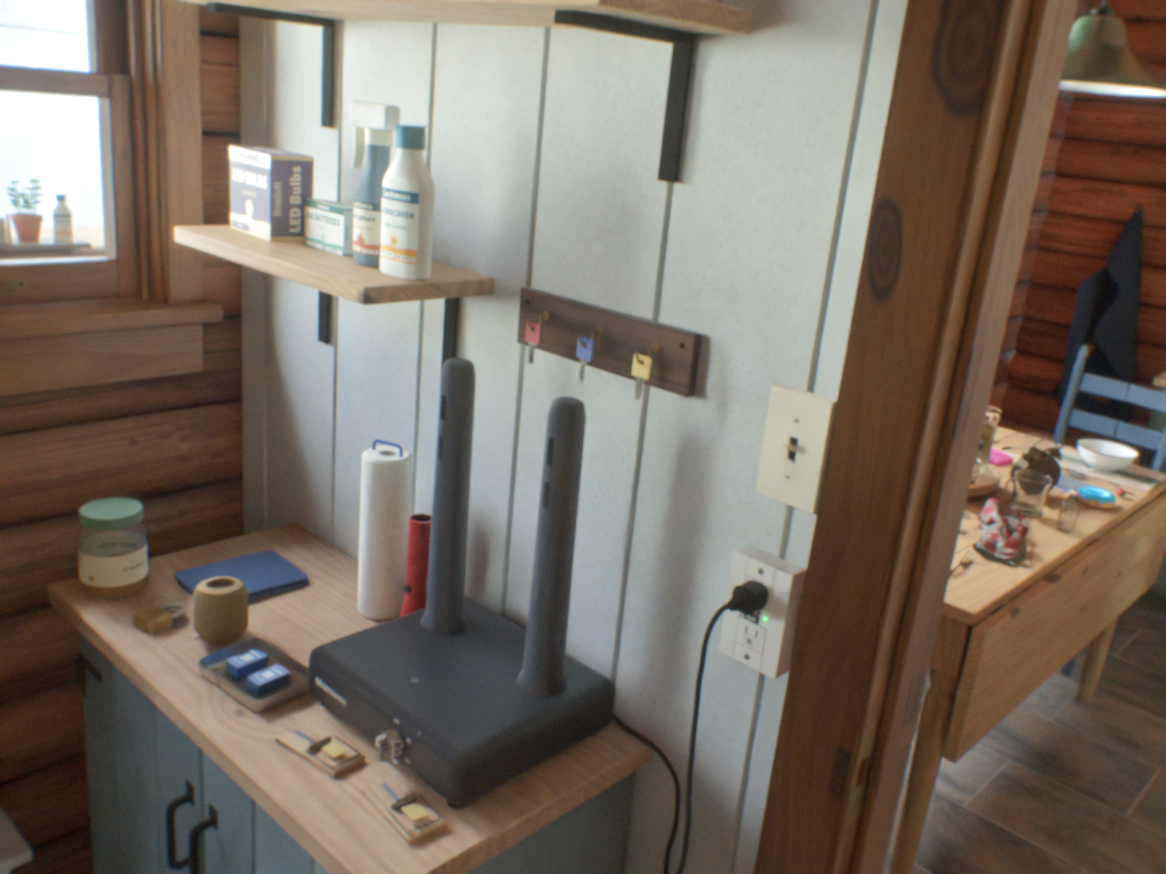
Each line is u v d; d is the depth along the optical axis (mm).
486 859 1057
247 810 1185
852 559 1010
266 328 1718
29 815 1743
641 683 1245
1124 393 3500
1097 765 2875
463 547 1270
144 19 1537
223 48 1632
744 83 1013
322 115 1492
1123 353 4080
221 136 1694
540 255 1245
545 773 1160
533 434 1305
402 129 1186
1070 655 2549
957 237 892
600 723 1215
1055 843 2535
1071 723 3072
